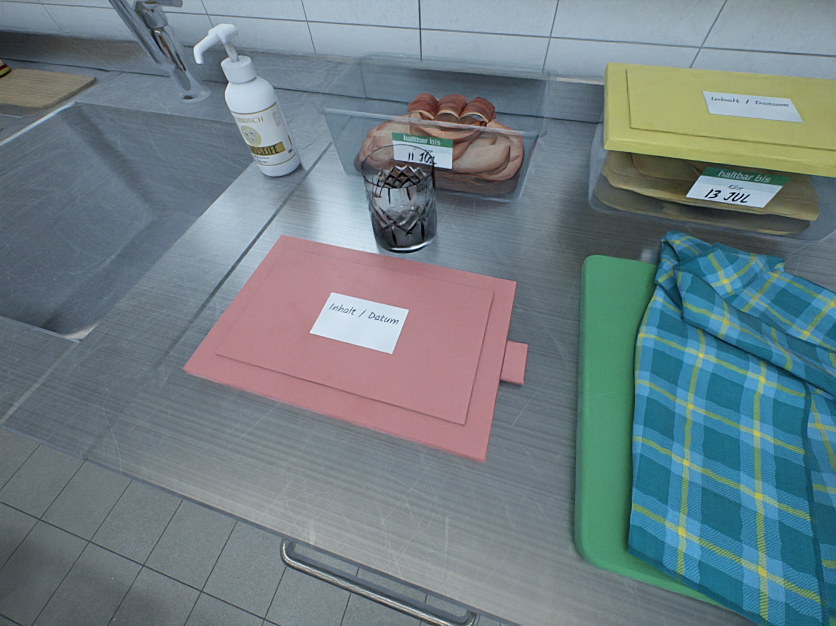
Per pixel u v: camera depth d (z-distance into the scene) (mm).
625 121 354
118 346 343
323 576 302
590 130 534
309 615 897
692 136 334
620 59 493
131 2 627
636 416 261
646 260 382
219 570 957
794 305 318
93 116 663
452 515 251
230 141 616
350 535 247
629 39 473
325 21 562
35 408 309
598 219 422
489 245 403
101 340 347
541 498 256
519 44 513
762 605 203
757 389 271
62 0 662
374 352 313
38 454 1152
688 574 212
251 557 972
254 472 273
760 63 455
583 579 228
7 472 1123
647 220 418
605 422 267
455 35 526
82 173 689
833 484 237
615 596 223
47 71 727
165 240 800
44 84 690
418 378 297
